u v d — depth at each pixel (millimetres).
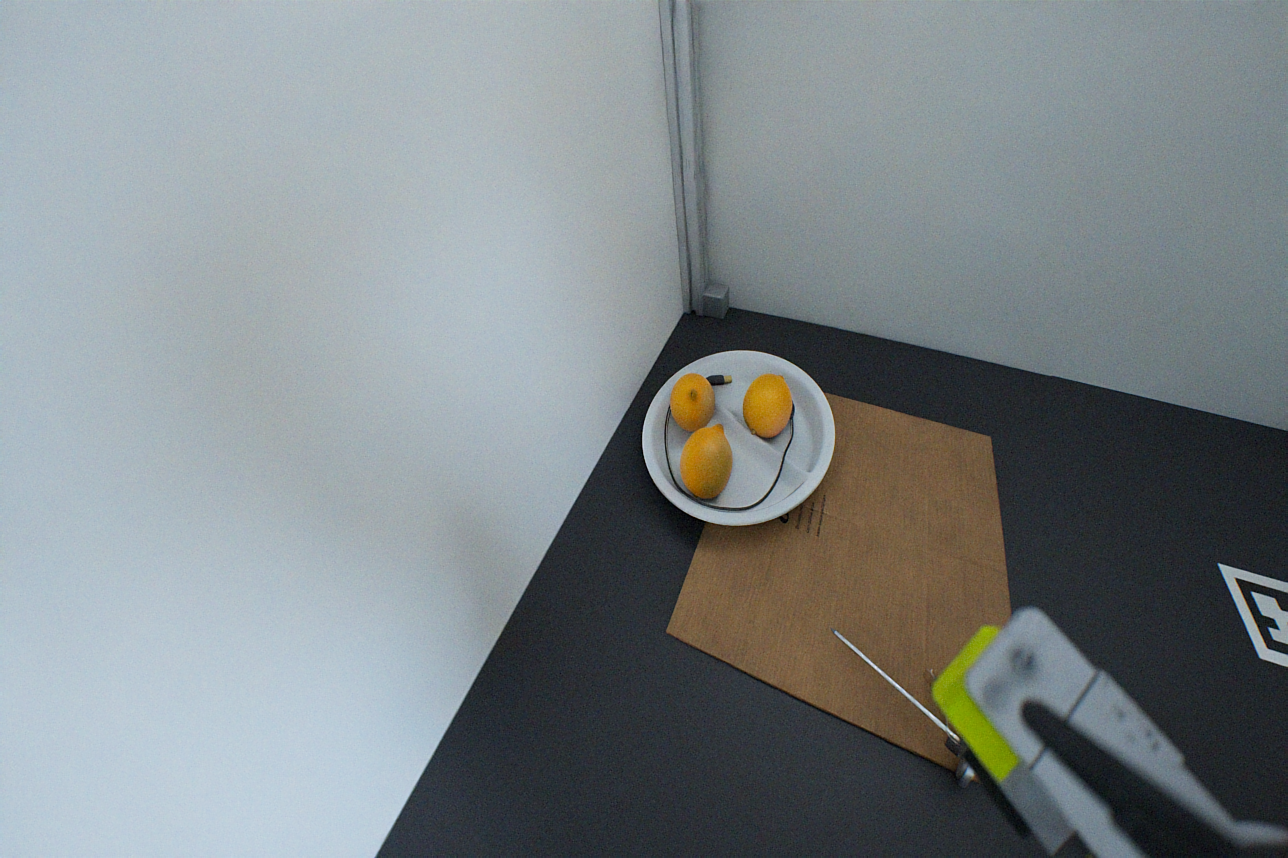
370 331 245
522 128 325
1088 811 87
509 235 336
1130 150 373
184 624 180
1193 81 325
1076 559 378
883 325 616
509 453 386
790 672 357
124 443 152
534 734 356
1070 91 373
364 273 234
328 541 241
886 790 297
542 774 335
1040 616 102
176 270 158
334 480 239
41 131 119
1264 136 318
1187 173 359
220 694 197
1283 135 311
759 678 360
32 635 135
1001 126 416
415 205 256
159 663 172
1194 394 456
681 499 449
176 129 150
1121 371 486
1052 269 466
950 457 471
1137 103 352
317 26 187
